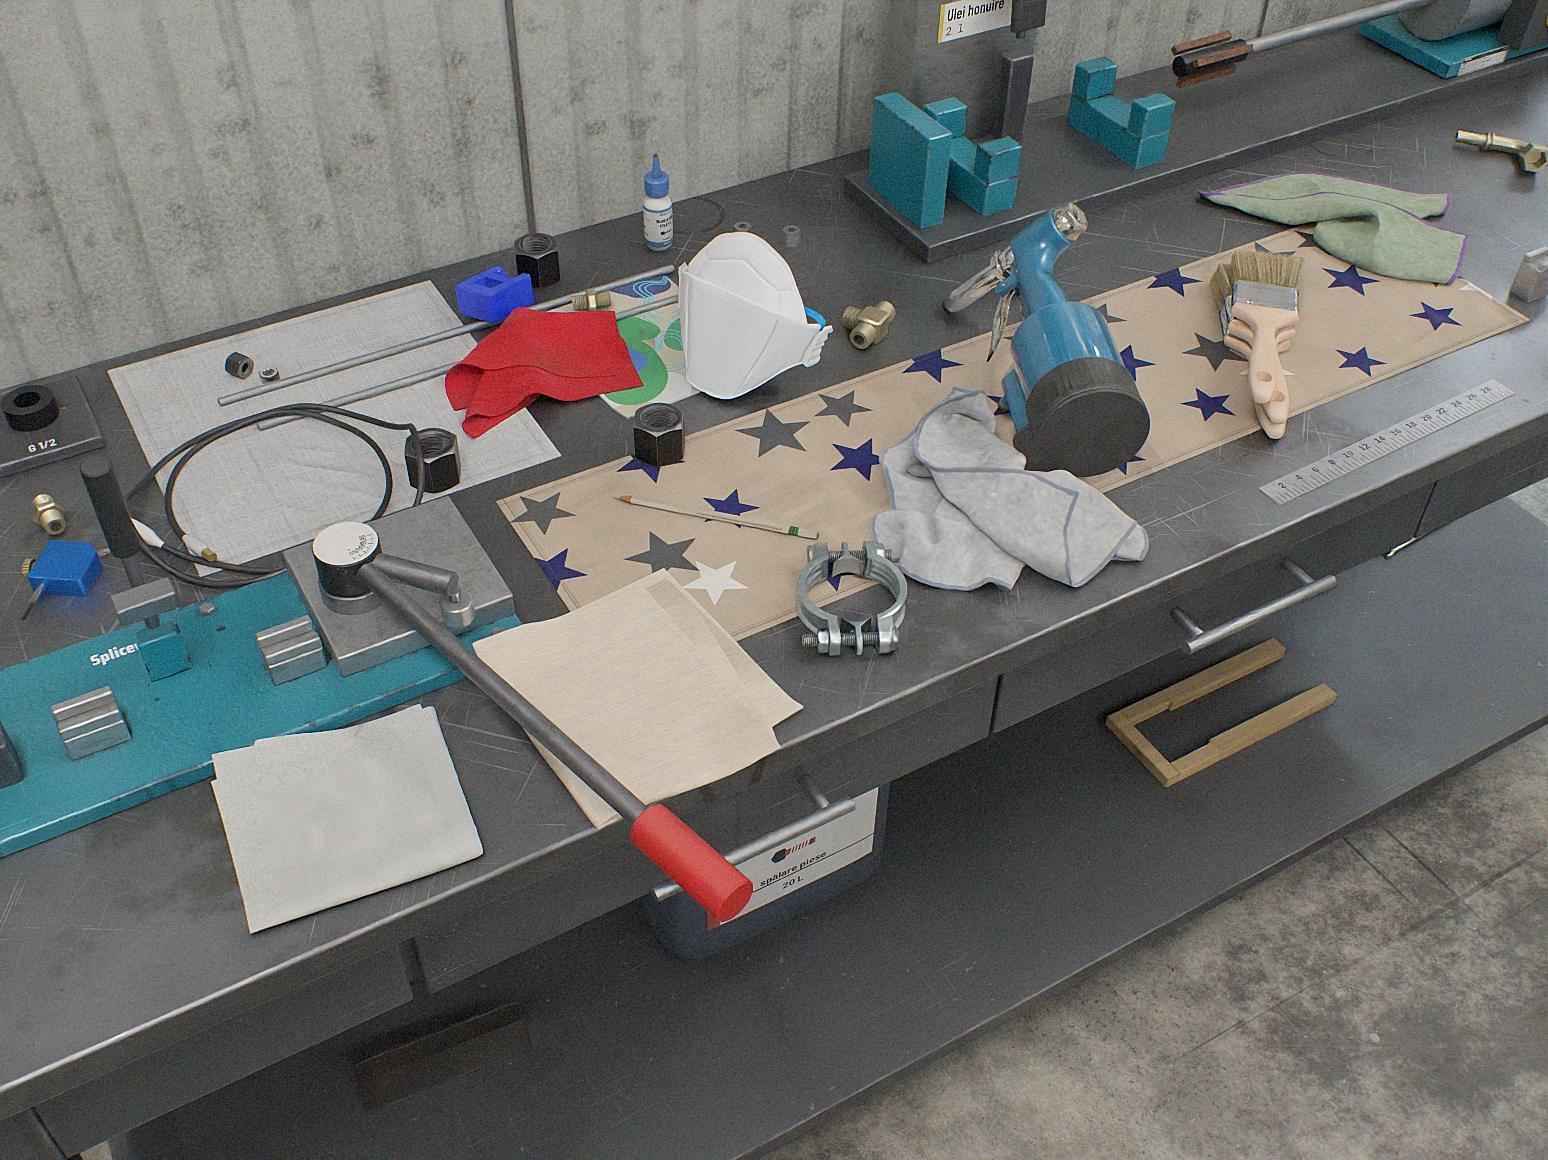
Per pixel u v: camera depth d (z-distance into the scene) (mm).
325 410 1351
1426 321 1494
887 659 1159
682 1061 1659
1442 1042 1913
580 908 1144
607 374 1401
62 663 1121
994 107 1695
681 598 1198
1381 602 2188
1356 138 1758
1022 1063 1882
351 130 1421
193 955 966
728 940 1736
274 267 1466
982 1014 1706
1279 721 1999
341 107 1403
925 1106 1840
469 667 1040
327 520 1258
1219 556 1251
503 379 1380
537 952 1752
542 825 1043
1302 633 2140
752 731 1096
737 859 1132
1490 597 2199
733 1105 1624
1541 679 2086
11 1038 923
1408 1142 1818
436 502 1224
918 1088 1856
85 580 1187
